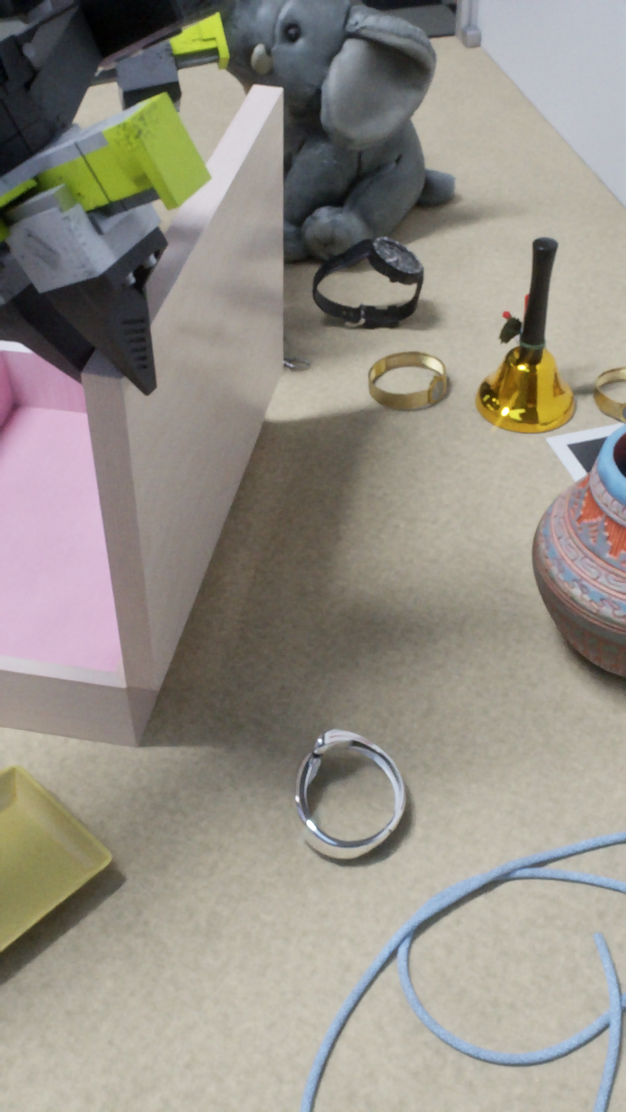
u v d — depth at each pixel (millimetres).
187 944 577
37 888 594
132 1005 555
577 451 849
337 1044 540
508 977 562
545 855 603
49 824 616
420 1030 544
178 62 772
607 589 627
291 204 1017
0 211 442
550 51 1217
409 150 1027
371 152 1002
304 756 633
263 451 854
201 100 1305
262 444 860
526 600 743
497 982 560
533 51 1259
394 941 568
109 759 658
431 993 557
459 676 698
